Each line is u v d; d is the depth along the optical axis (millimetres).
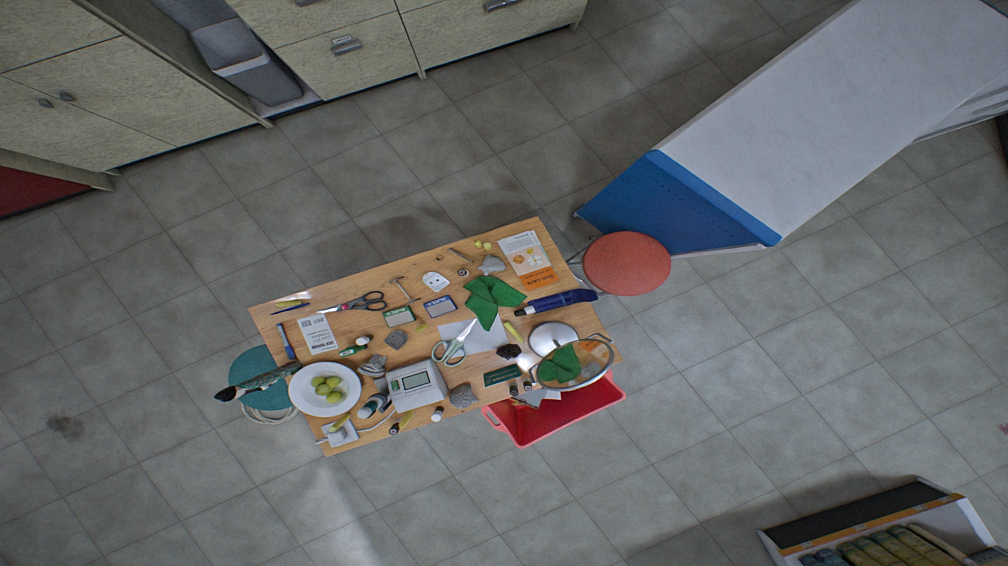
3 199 1462
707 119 783
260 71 1347
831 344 1588
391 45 1387
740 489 1555
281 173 1670
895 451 1556
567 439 1578
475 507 1566
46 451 1606
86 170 1593
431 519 1565
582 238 1632
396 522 1566
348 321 875
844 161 773
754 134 780
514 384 840
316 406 826
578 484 1566
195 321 1633
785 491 1552
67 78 1096
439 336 870
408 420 808
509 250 877
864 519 1450
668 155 779
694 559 1540
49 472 1600
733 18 1686
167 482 1590
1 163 1295
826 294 1602
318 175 1667
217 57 1382
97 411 1614
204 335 1628
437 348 868
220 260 1648
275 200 1662
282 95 1522
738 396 1580
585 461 1571
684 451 1568
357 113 1682
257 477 1586
